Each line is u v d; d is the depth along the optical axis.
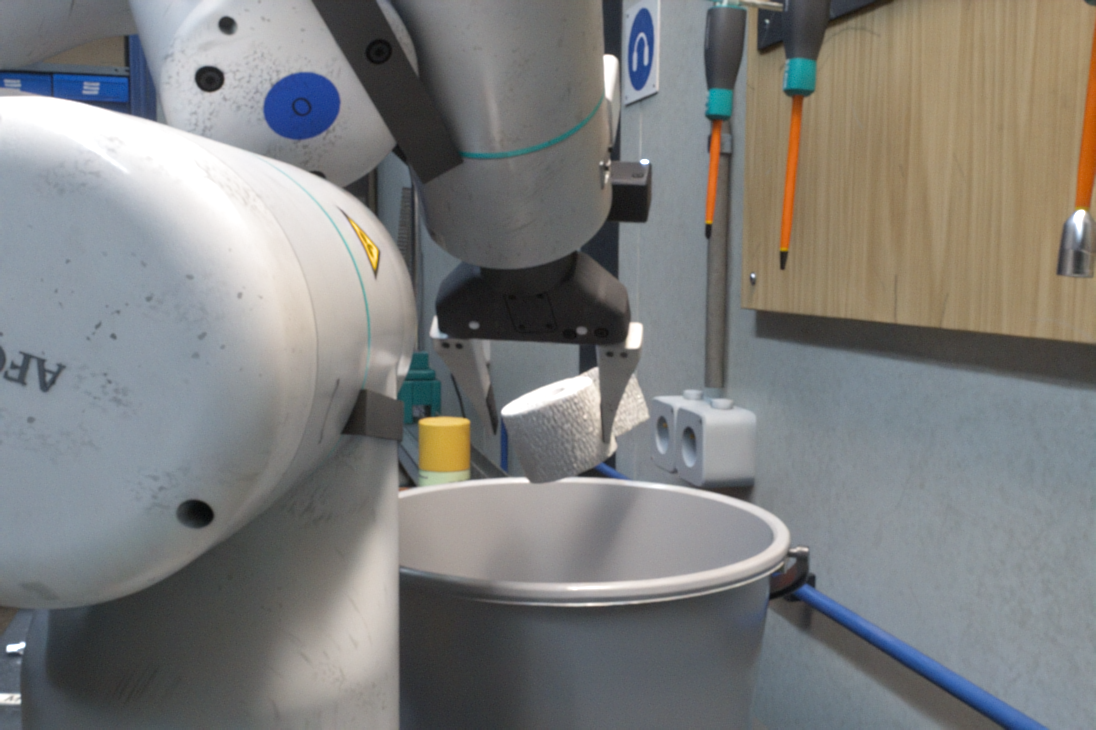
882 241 0.821
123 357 0.240
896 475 0.840
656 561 0.786
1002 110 0.686
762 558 0.596
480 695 0.566
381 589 0.370
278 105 0.417
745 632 0.607
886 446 0.853
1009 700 0.716
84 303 0.239
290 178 0.331
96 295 0.239
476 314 0.611
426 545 0.767
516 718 0.563
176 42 0.393
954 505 0.770
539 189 0.496
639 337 0.629
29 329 0.240
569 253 0.535
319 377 0.278
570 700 0.559
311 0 0.392
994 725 0.732
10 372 0.241
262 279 0.245
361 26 0.406
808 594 0.932
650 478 1.375
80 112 0.241
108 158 0.237
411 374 2.584
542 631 0.552
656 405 1.192
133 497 0.243
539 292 0.580
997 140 0.691
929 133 0.761
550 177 0.494
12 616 3.919
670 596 0.551
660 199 1.324
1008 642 0.716
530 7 0.427
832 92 0.888
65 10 0.474
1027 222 0.665
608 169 0.526
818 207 0.914
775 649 1.045
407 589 0.576
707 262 1.131
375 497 0.373
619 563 0.799
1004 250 0.686
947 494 0.778
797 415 0.994
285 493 0.312
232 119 0.414
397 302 0.386
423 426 1.378
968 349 0.752
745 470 1.079
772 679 1.052
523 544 0.805
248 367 0.242
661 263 1.325
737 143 1.109
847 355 0.907
